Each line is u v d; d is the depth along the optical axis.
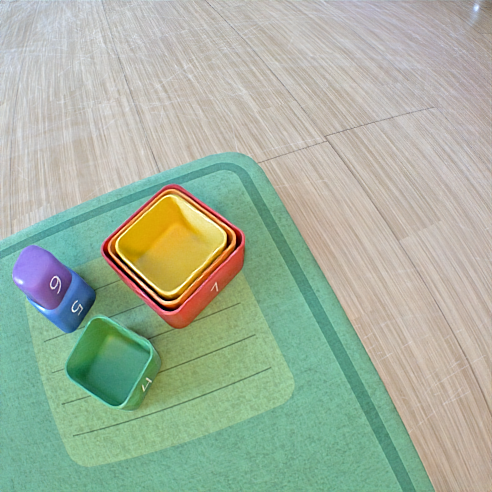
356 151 0.440
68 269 0.320
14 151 0.455
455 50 0.584
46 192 0.417
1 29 0.720
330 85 0.500
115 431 0.289
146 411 0.300
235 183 0.412
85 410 0.297
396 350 0.328
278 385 0.312
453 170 0.430
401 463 0.272
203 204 0.339
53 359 0.318
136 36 0.579
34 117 0.487
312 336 0.333
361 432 0.289
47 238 0.381
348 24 0.595
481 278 0.360
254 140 0.448
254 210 0.395
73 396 0.302
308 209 0.401
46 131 0.469
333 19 0.602
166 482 0.268
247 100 0.483
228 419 0.298
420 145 0.448
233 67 0.520
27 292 0.274
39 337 0.328
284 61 0.527
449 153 0.444
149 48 0.555
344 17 0.609
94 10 0.666
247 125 0.460
